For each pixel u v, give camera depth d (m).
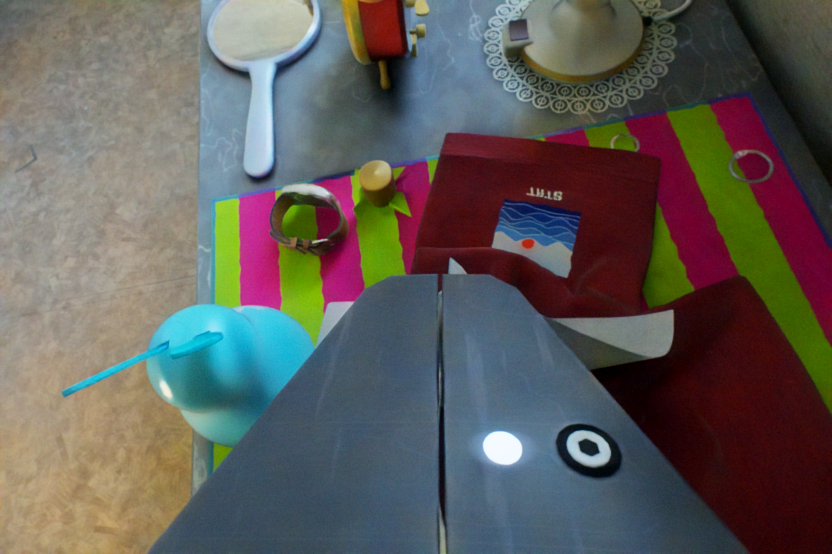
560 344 0.083
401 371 0.079
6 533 1.174
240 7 0.490
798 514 0.280
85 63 1.742
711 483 0.288
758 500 0.288
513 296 0.095
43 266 1.444
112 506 1.168
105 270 1.415
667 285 0.346
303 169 0.421
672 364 0.314
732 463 0.297
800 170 0.368
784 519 0.281
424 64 0.449
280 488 0.063
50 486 1.203
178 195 1.485
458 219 0.377
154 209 1.475
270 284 0.383
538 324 0.087
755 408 0.300
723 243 0.353
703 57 0.415
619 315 0.301
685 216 0.364
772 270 0.342
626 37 0.412
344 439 0.068
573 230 0.362
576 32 0.405
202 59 0.483
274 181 0.420
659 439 0.304
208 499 0.062
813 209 0.355
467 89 0.432
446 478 0.062
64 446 1.236
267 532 0.058
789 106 0.410
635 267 0.333
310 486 0.062
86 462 1.214
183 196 1.481
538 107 0.415
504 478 0.062
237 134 0.444
